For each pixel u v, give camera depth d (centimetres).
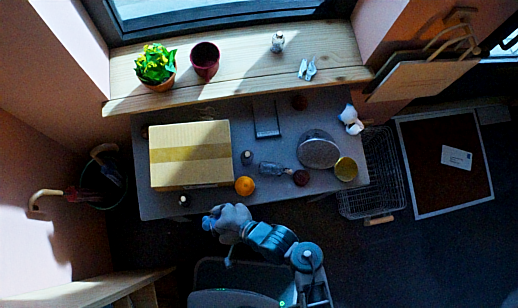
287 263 85.7
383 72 117.7
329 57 120.6
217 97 115.1
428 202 203.2
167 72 106.2
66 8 77.3
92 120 125.8
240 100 127.3
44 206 119.6
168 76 101.2
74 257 137.6
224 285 163.0
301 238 194.7
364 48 117.9
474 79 167.3
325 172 124.6
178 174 109.9
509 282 197.4
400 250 197.0
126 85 113.6
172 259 187.4
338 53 121.2
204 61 116.7
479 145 213.0
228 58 117.9
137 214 190.5
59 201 133.8
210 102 126.4
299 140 125.0
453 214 203.4
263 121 126.4
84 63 90.1
